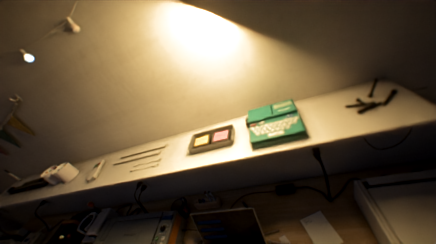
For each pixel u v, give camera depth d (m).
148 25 0.616
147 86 0.760
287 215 0.872
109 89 0.791
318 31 0.570
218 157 0.642
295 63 0.636
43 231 1.560
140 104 0.821
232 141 0.658
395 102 0.523
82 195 1.418
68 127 0.967
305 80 0.668
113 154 1.024
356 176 0.887
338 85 0.666
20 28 0.673
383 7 0.516
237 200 1.042
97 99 0.832
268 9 0.550
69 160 1.151
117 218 1.122
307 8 0.538
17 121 0.965
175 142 0.850
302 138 0.548
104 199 1.417
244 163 0.980
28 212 1.761
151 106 0.821
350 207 0.794
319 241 0.741
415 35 0.547
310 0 0.525
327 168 0.931
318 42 0.588
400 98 0.527
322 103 0.649
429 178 0.643
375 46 0.577
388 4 0.511
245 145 0.635
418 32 0.542
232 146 0.660
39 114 0.933
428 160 0.826
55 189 0.966
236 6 0.555
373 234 0.694
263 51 0.624
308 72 0.650
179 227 0.978
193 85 0.733
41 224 1.658
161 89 0.761
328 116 0.586
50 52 0.717
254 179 1.053
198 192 1.204
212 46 0.633
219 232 0.831
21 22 0.659
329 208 0.824
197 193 1.213
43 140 1.059
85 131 0.971
